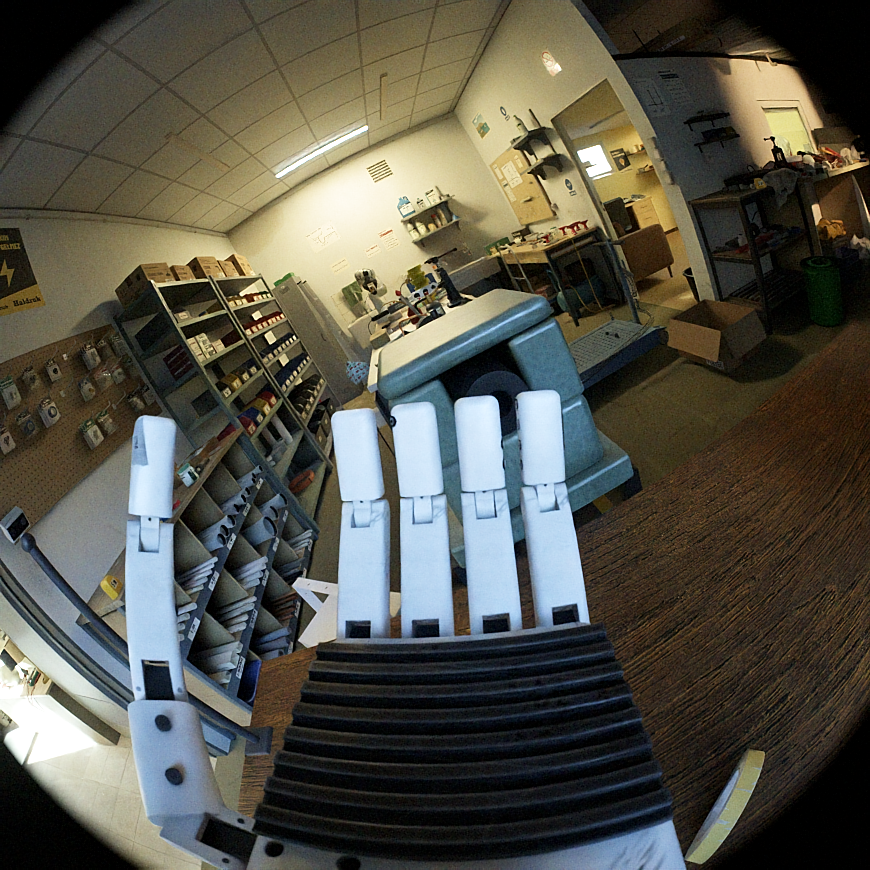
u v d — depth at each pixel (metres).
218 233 4.289
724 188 1.726
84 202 1.625
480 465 0.123
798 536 0.367
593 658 0.075
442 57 2.469
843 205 1.540
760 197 1.435
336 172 4.432
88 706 1.212
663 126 1.664
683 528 0.519
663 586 0.461
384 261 4.998
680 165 1.776
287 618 1.771
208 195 3.070
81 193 1.510
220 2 0.793
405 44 2.029
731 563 0.417
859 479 0.336
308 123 2.802
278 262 4.821
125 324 2.002
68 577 1.003
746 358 1.756
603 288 3.551
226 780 1.057
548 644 0.082
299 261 4.856
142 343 2.051
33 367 1.142
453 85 3.270
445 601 0.108
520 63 2.286
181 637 1.066
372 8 1.392
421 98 3.362
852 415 0.416
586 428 0.698
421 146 4.403
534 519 0.119
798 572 0.330
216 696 1.140
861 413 0.401
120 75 0.859
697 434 1.581
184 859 0.638
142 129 1.425
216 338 3.237
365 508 0.129
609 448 0.757
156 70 1.015
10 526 0.286
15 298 1.073
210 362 2.307
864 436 0.371
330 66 1.966
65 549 1.051
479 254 5.083
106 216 1.999
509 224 4.948
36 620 0.795
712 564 0.437
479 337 0.616
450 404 0.655
